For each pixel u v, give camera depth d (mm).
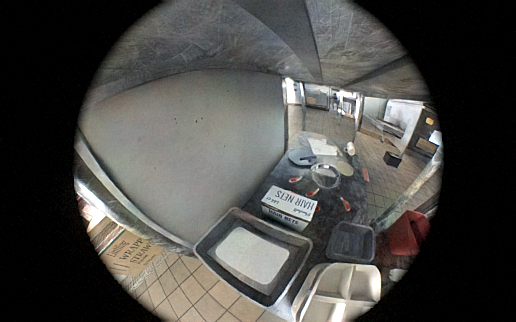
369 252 114
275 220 408
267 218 441
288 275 165
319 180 575
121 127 77
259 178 709
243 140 487
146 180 162
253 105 474
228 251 252
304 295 91
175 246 163
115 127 63
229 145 423
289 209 329
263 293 129
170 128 206
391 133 755
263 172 736
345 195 439
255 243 278
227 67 246
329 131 1789
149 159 167
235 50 158
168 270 238
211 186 389
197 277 271
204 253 240
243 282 166
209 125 319
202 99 261
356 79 233
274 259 221
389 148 1063
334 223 338
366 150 1137
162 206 209
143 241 187
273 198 377
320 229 340
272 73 462
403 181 410
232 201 524
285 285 127
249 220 352
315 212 418
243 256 238
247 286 150
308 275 166
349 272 86
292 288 150
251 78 398
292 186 577
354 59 97
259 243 278
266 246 266
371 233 162
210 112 305
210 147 348
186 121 244
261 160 671
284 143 937
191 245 296
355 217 311
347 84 396
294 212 316
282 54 202
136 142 123
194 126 273
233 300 181
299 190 546
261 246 267
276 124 726
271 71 448
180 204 273
